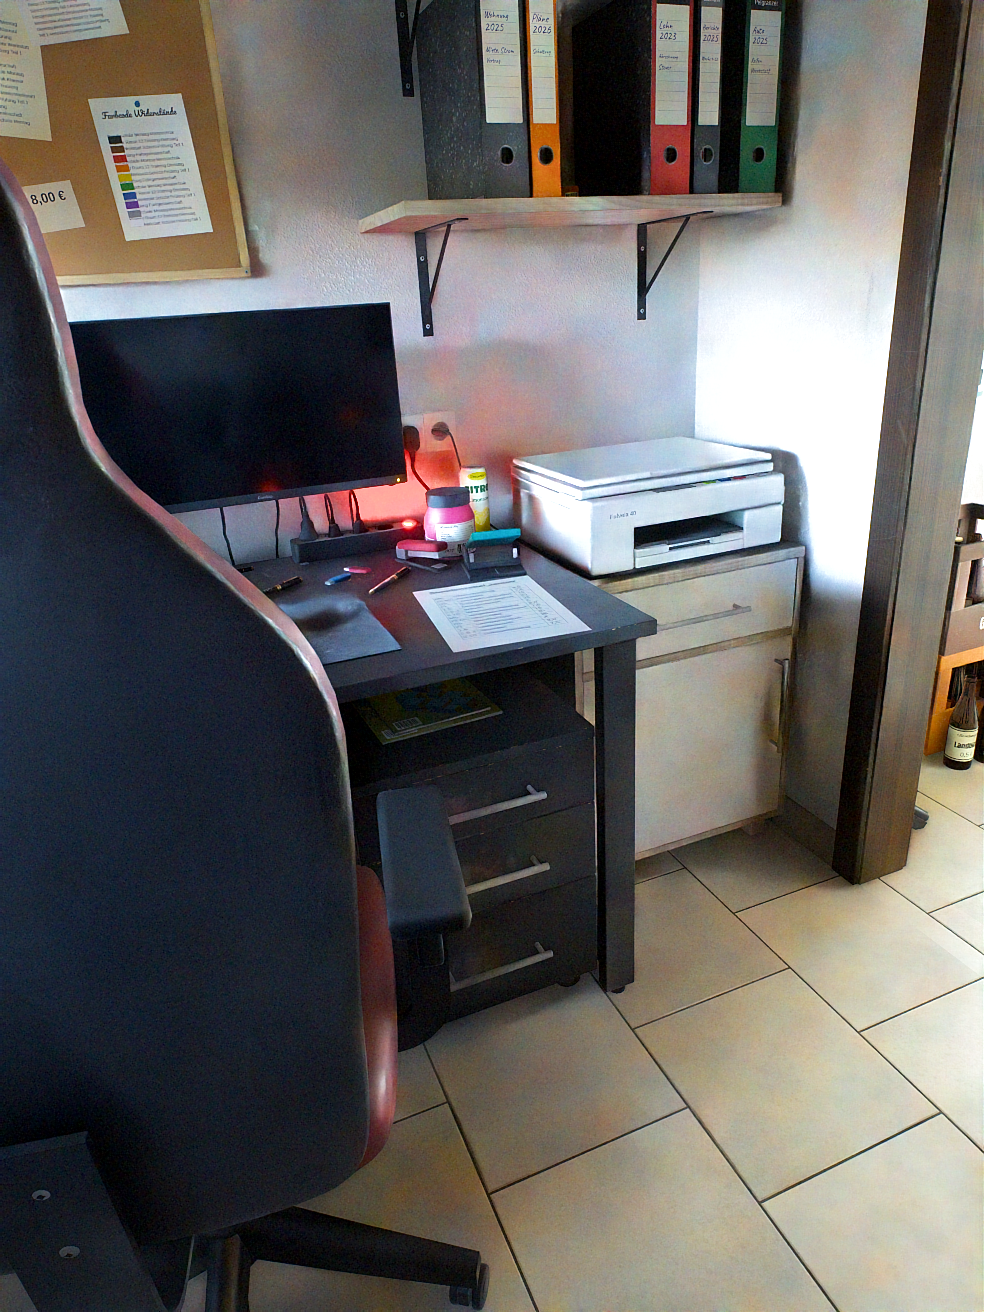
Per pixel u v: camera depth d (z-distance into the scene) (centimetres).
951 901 175.5
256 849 51.0
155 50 140.4
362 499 179.3
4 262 36.2
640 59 145.6
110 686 44.2
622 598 160.6
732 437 191.9
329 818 52.0
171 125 144.4
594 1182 124.4
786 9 154.1
